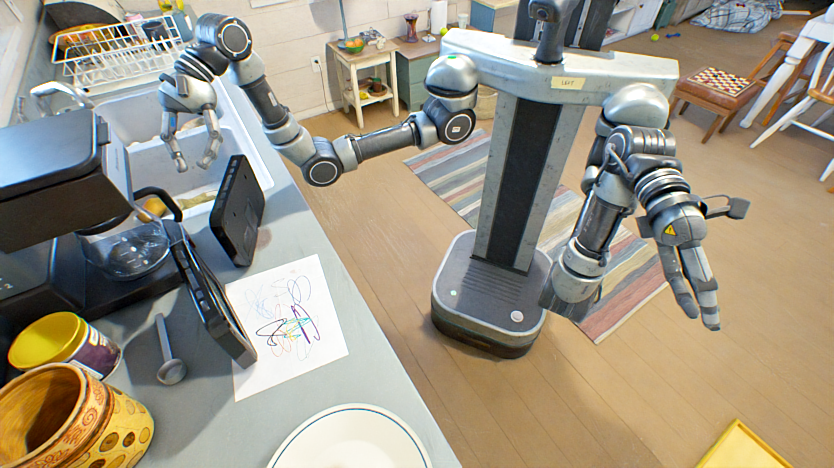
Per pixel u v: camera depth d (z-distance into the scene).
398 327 1.682
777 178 2.352
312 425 0.570
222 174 1.296
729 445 1.338
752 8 4.017
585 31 0.861
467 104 0.915
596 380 1.508
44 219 0.557
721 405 1.436
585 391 1.479
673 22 4.151
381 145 0.945
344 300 0.746
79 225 0.589
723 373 1.520
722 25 4.105
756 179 2.348
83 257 0.762
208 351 0.676
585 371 1.534
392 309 1.746
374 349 0.674
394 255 1.968
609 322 1.677
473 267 1.592
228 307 0.694
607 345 1.609
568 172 2.423
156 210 1.153
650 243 2.000
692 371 1.527
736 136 2.675
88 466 0.476
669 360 1.560
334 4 2.513
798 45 2.313
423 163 2.500
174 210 0.777
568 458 1.322
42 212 0.549
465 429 1.391
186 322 0.717
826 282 1.814
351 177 2.419
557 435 1.373
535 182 1.212
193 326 0.711
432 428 0.584
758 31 4.027
